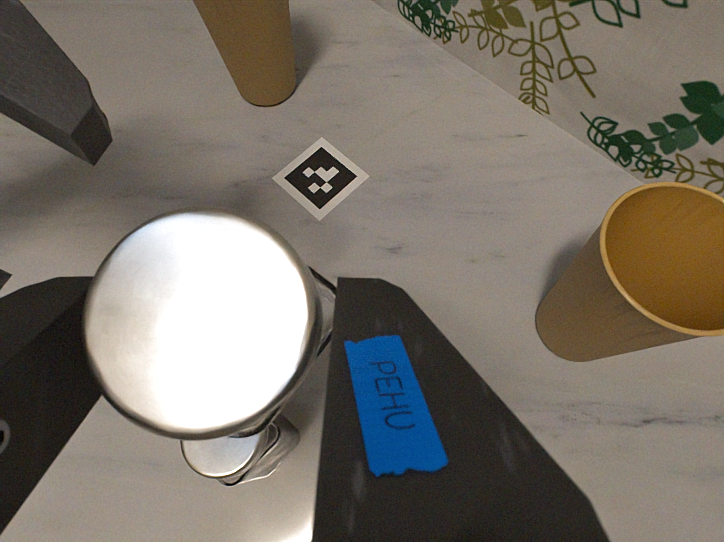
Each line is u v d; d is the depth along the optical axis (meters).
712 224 0.267
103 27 0.525
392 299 0.098
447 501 0.056
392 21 0.521
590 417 0.358
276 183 0.443
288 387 0.088
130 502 0.341
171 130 0.469
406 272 0.406
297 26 0.520
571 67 0.405
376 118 0.470
